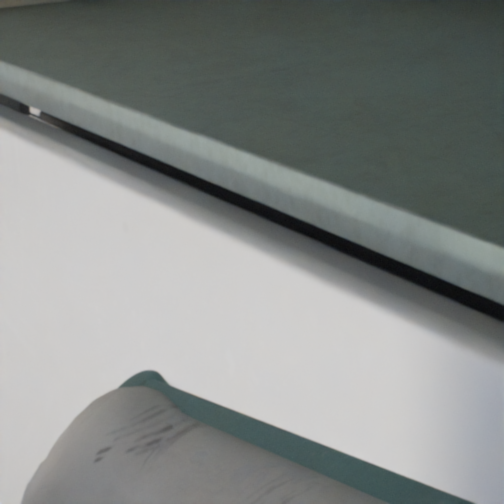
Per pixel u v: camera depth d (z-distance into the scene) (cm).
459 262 35.0
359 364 38.0
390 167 40.9
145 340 50.1
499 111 48.7
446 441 35.3
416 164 41.2
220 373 45.5
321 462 5.4
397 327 36.0
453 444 35.1
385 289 37.0
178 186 47.5
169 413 6.7
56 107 55.1
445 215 35.9
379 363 37.2
